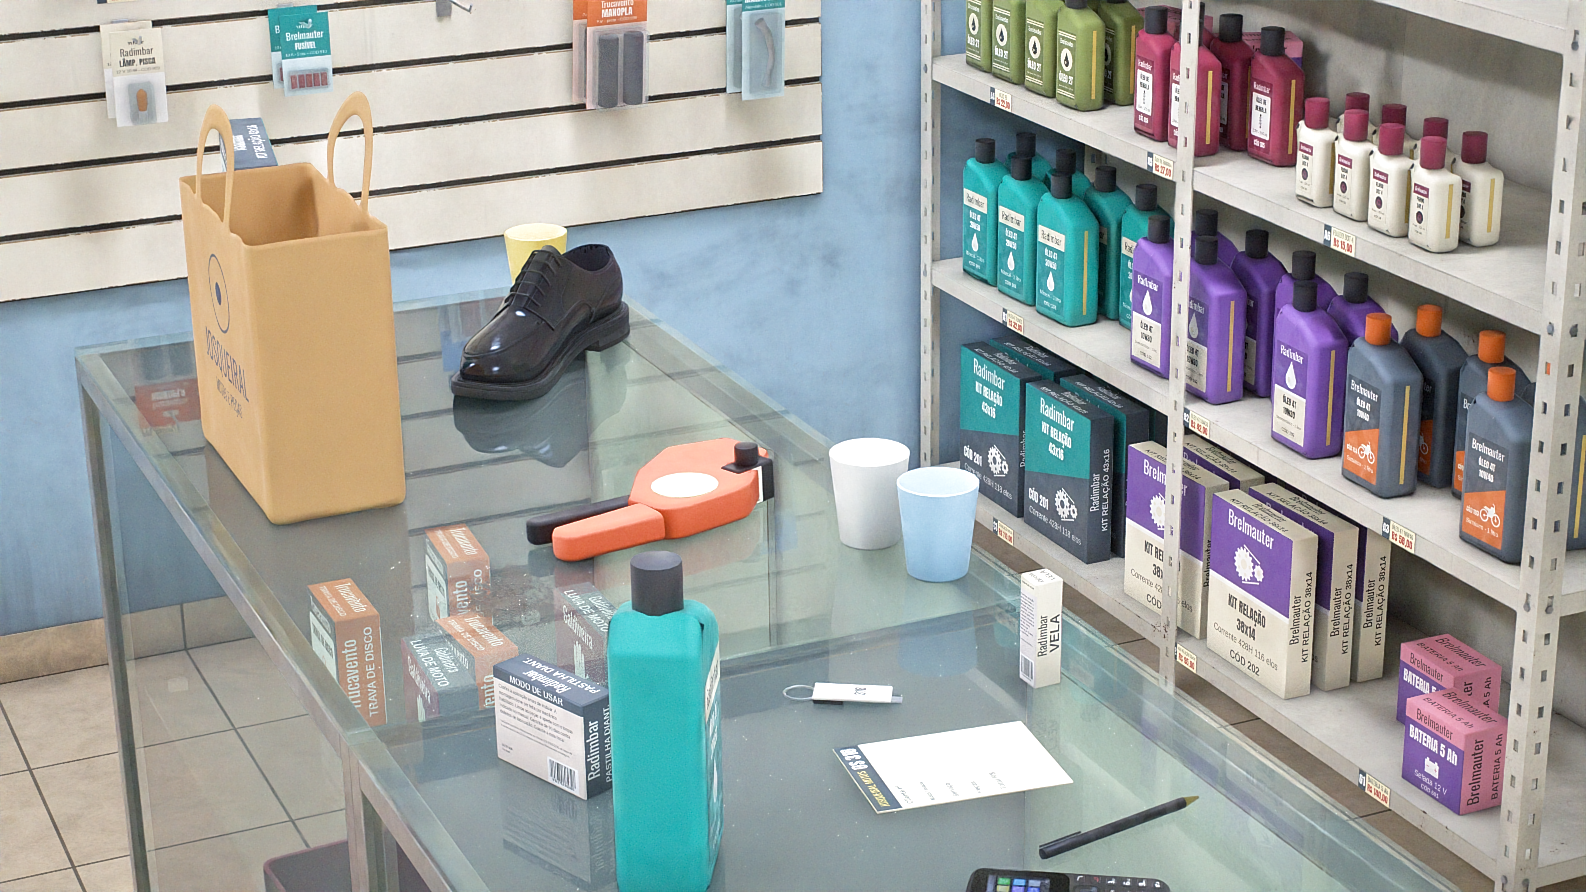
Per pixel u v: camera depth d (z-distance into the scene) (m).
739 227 4.687
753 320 4.755
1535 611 3.415
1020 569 4.765
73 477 4.335
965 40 4.757
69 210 4.182
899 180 4.789
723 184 4.628
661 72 4.517
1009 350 4.782
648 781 1.800
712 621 1.826
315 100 4.289
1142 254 4.200
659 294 4.664
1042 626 2.121
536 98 4.440
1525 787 3.500
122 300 4.279
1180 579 4.254
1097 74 4.295
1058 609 2.123
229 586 2.405
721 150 4.619
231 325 2.501
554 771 1.992
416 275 4.470
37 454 4.300
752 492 2.479
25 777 4.081
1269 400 4.118
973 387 4.789
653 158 4.571
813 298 4.791
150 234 4.246
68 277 4.214
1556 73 3.764
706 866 1.829
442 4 4.323
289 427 2.455
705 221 4.657
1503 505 3.495
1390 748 3.882
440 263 4.480
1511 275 3.458
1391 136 3.602
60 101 4.137
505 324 2.808
